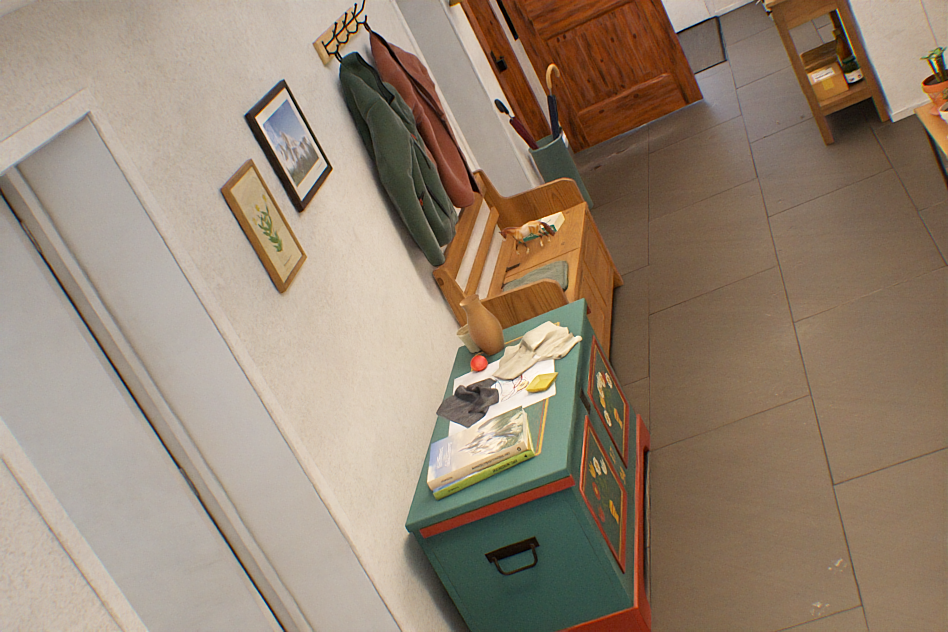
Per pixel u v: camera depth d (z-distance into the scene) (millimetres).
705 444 4578
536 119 8630
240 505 3487
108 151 3110
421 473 3960
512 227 5776
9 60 2861
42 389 3355
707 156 7407
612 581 3724
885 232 5429
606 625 3775
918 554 3535
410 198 4762
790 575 3711
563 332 4407
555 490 3600
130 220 3177
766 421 4525
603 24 8338
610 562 3699
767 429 4474
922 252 5111
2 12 2708
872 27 6351
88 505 3490
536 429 3860
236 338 3325
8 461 2344
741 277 5701
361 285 4312
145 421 3393
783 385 4692
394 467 3992
